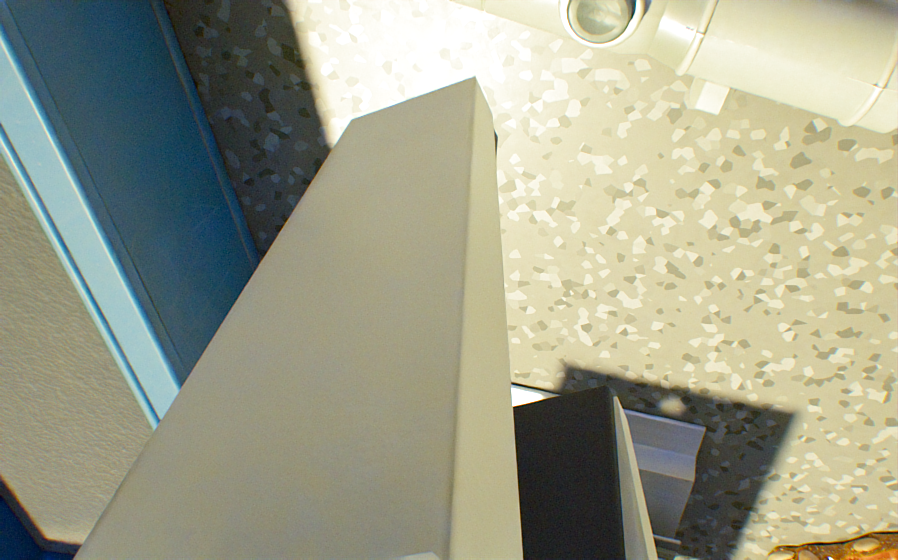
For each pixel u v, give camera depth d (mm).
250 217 200
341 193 56
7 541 309
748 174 162
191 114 179
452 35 159
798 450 203
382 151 59
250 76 176
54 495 293
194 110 180
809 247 168
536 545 72
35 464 283
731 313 183
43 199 140
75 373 246
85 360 241
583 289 189
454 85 63
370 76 169
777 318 181
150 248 167
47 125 130
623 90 158
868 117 130
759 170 161
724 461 211
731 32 126
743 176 162
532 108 164
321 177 59
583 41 129
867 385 186
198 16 170
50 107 130
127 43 159
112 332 158
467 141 54
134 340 157
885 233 162
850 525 214
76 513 297
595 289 188
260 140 185
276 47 170
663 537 208
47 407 260
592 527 71
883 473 201
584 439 78
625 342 195
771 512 218
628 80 156
